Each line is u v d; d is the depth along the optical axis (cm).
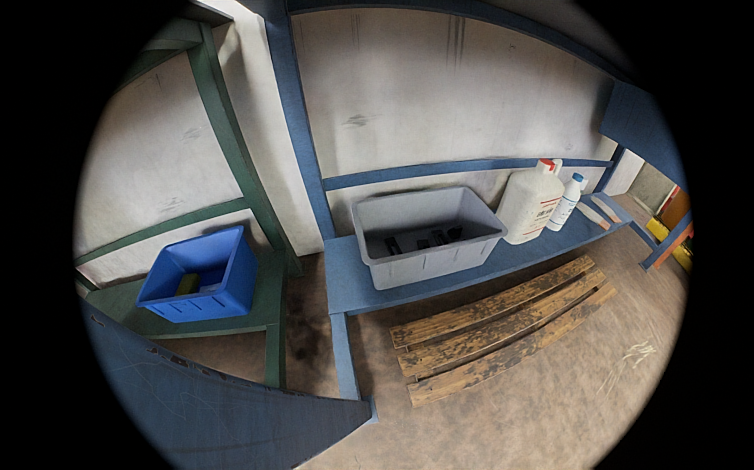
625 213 76.7
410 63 43.9
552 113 60.2
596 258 76.5
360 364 55.9
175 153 42.2
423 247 64.0
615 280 66.3
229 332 48.0
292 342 60.4
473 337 55.5
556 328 53.4
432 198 62.8
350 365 42.1
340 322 49.6
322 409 14.4
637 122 39.5
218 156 48.2
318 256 85.8
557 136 68.7
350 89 46.3
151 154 38.7
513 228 60.8
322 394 49.5
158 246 60.7
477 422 41.9
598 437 28.5
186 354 53.3
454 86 50.2
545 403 41.5
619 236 85.9
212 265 59.3
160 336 43.4
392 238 66.1
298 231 76.4
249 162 46.3
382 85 47.2
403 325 59.8
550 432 35.1
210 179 52.0
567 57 42.8
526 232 60.1
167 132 37.2
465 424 42.0
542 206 52.1
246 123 44.9
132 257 58.7
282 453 6.7
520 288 65.5
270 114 45.4
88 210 36.1
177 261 53.7
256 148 50.7
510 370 50.7
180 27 14.9
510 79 49.7
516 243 63.8
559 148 73.8
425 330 58.3
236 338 60.1
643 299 56.1
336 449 38.9
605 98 55.0
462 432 40.6
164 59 21.2
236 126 39.3
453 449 37.6
